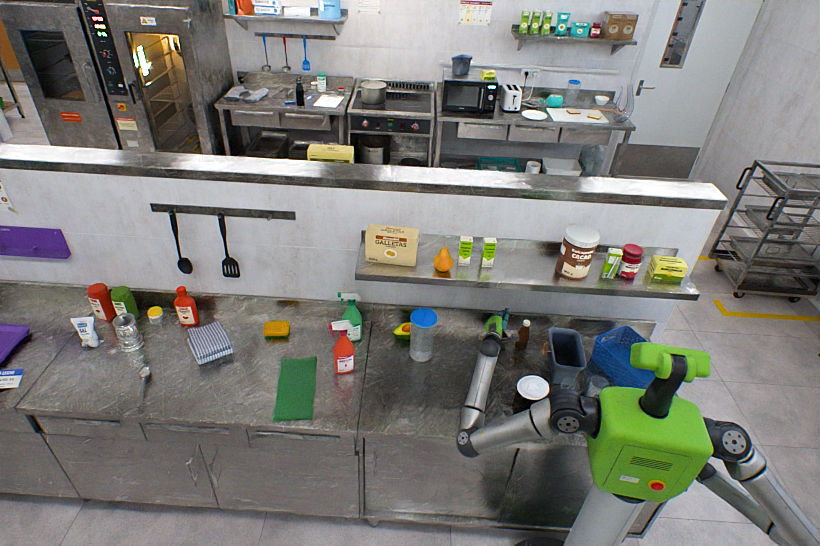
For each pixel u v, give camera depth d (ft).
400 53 16.120
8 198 6.750
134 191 6.597
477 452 5.315
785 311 12.413
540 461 6.422
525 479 6.676
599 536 5.376
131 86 14.107
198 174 6.372
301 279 7.315
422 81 16.386
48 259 7.347
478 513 7.376
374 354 7.056
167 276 7.415
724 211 16.397
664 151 17.557
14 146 6.680
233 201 6.607
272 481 6.984
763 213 12.144
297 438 6.171
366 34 15.841
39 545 7.435
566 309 7.385
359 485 7.060
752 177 12.103
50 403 6.197
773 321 12.095
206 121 14.771
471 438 5.324
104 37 13.710
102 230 6.992
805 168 13.275
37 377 6.512
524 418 5.045
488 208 6.469
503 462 6.597
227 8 15.614
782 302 12.695
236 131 17.265
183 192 6.567
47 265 7.415
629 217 6.438
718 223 15.760
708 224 6.439
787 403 10.095
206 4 14.261
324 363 6.888
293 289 7.434
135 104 14.576
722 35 15.331
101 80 14.551
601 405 4.768
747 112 15.729
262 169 6.407
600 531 5.329
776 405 10.044
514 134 14.945
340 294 6.787
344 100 15.567
